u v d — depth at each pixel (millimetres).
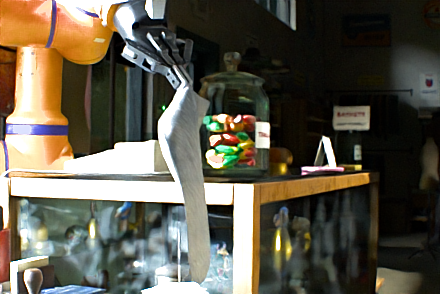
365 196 11021
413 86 11310
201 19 6629
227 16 7318
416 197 9145
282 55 9388
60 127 1594
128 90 5735
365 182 2118
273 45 8973
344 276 5237
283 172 2546
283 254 5267
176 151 933
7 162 1531
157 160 1278
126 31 1006
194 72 6969
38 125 1555
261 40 8474
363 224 4811
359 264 5214
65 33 1123
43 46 1138
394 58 11434
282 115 9315
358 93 11679
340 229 5151
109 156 1302
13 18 1073
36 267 1076
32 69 1564
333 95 11849
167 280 1237
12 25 1076
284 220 2000
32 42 1116
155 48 990
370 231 2420
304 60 10591
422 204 9112
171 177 1897
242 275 1055
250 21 8061
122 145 1467
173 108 953
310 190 1404
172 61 984
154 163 1268
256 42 8274
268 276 2209
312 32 11072
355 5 11690
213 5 6926
